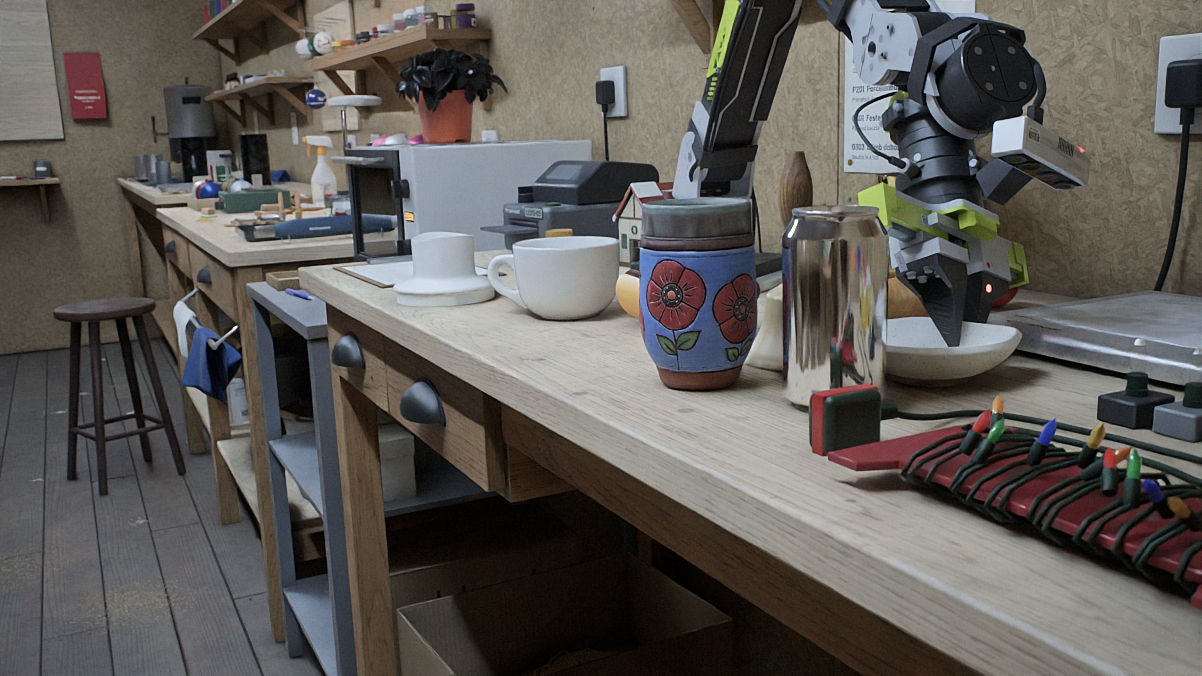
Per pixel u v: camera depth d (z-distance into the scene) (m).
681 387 0.743
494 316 1.070
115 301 3.490
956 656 0.421
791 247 0.661
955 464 0.518
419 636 1.502
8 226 5.604
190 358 2.410
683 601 1.630
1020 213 1.113
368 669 1.604
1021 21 1.083
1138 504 0.435
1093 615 0.393
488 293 1.175
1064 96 1.048
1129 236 1.003
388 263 1.508
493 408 0.954
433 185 1.758
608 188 1.522
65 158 5.673
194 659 2.282
